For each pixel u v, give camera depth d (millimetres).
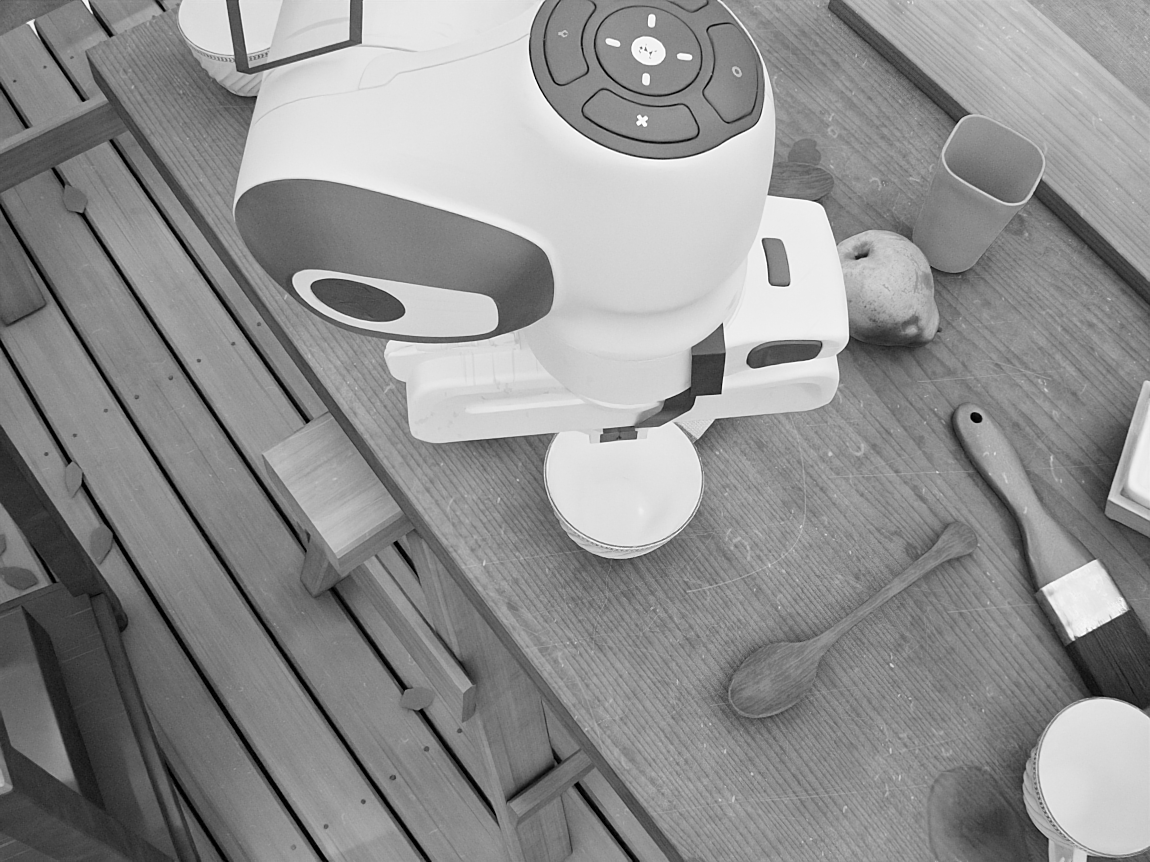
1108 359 847
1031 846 692
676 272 404
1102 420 824
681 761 697
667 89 357
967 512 783
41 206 1733
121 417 1599
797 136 907
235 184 841
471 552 741
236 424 1611
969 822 695
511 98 360
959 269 855
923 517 779
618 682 714
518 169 371
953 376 828
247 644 1485
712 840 679
